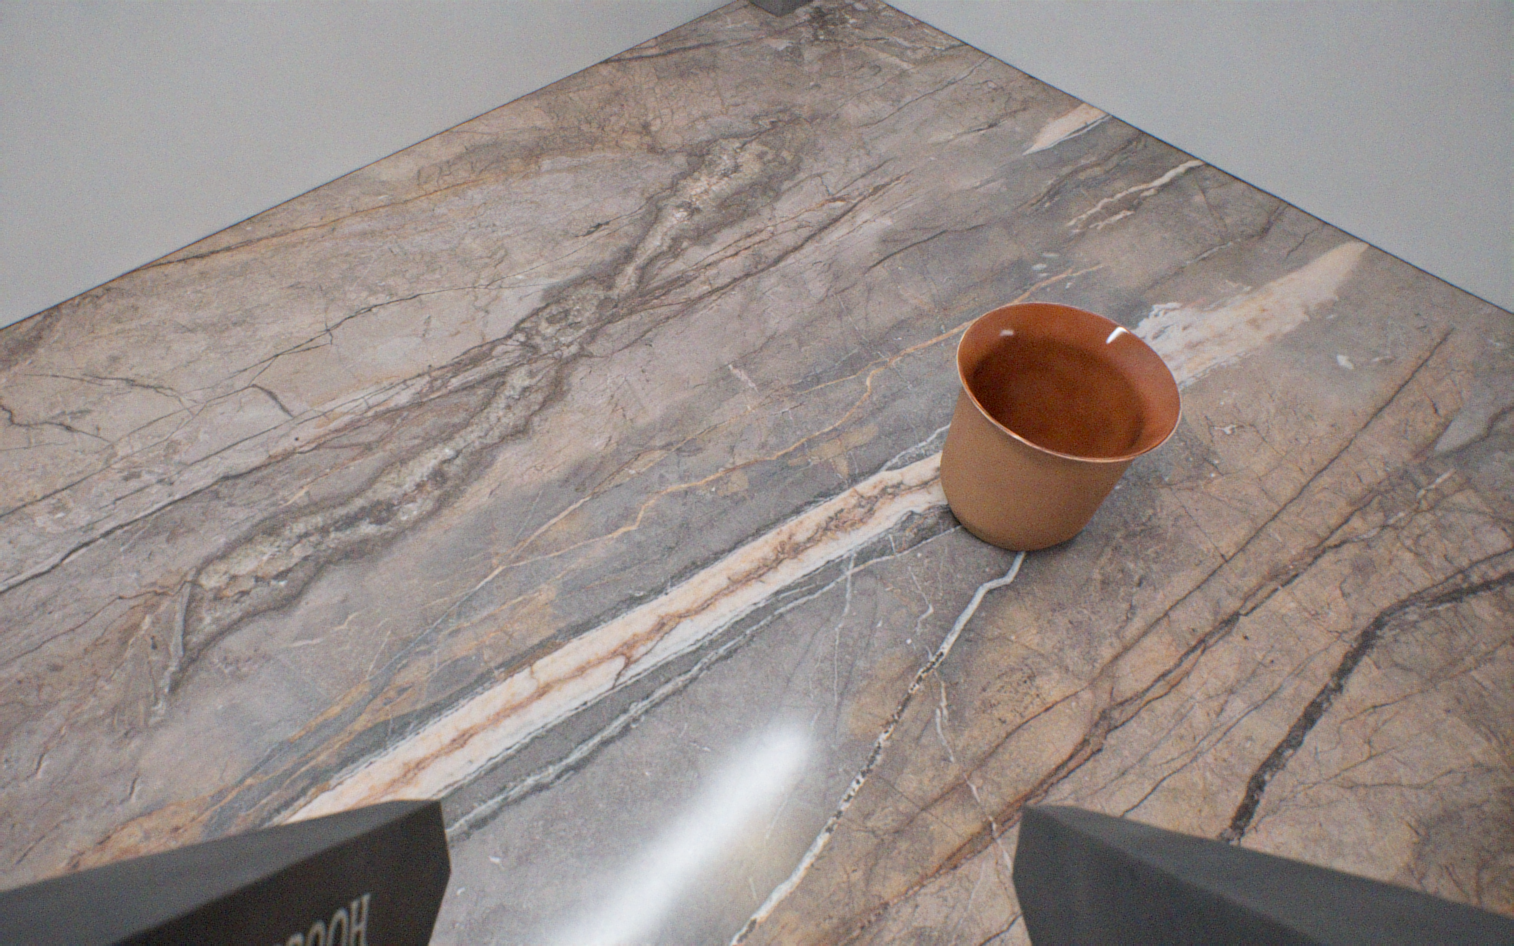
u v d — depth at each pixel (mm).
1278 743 406
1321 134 607
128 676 387
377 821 93
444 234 564
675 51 705
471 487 456
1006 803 382
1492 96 541
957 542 456
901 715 401
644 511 454
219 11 484
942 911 355
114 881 66
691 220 589
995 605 437
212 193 535
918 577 443
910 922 352
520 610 418
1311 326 569
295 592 416
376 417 477
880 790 381
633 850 360
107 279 519
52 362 484
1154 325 560
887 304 555
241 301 519
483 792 369
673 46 709
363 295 529
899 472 480
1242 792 391
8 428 457
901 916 353
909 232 597
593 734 386
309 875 75
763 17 744
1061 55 695
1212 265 597
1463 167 566
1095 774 392
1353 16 563
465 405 486
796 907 352
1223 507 481
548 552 437
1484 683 430
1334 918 59
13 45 432
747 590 432
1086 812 103
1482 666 436
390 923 93
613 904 349
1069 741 399
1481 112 548
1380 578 461
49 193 475
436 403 486
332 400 482
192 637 400
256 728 378
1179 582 452
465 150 615
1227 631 437
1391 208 602
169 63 481
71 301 510
